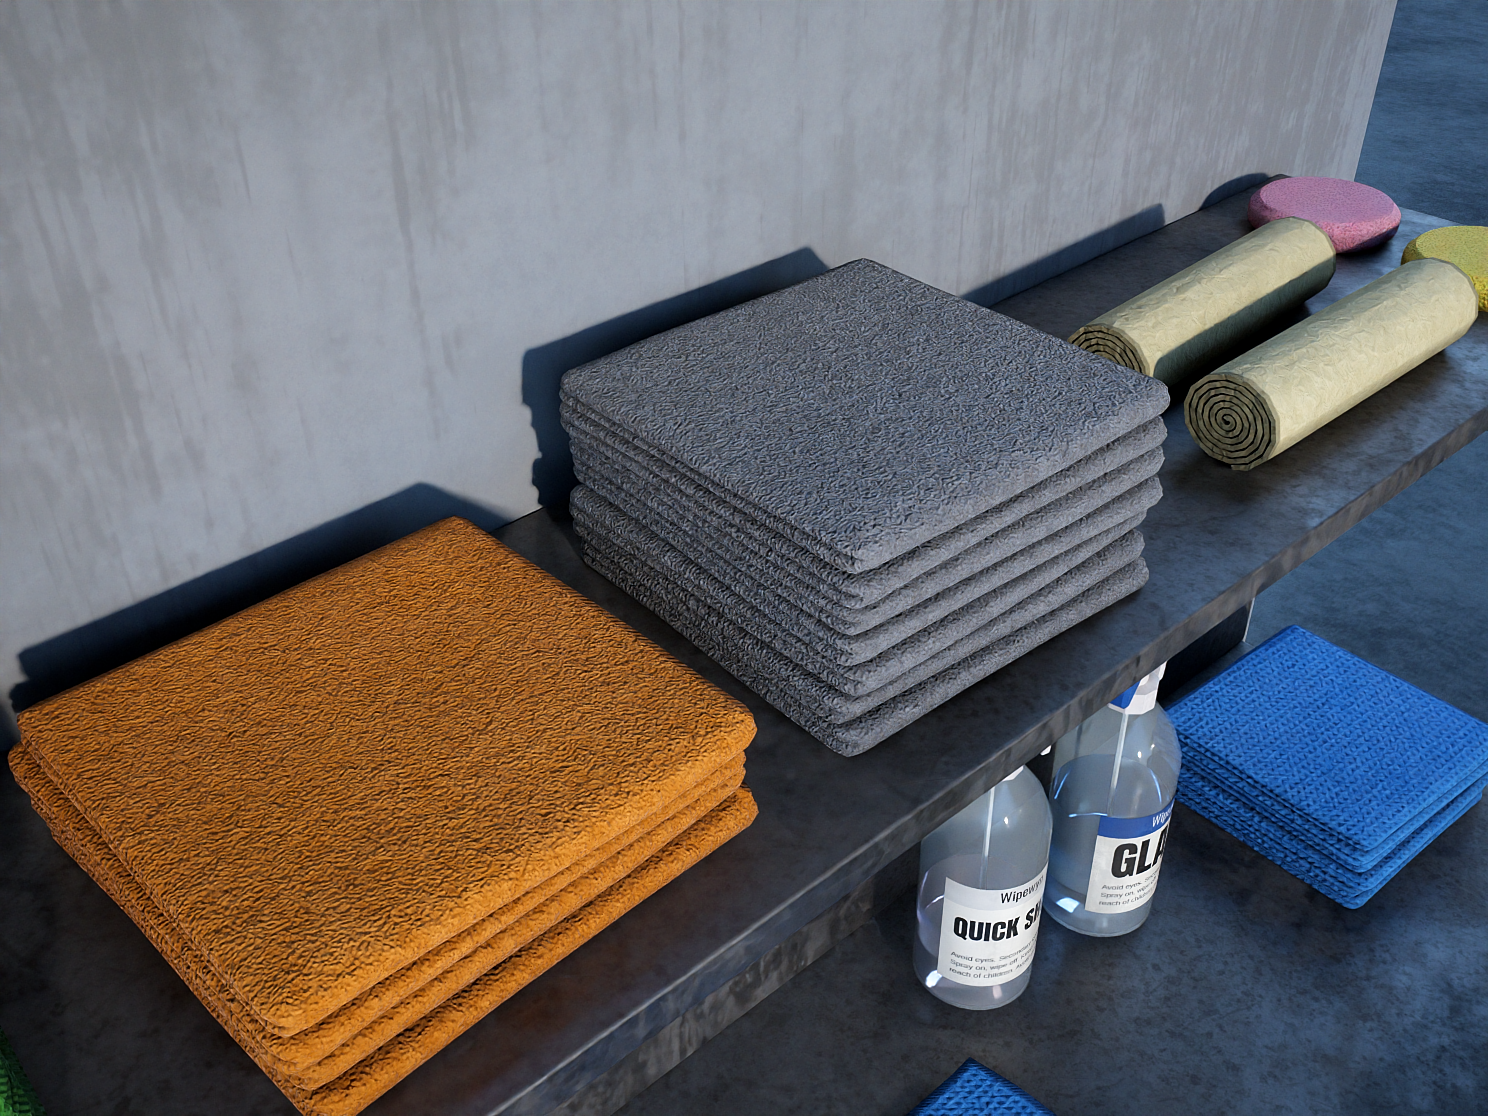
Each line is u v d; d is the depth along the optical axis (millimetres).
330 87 587
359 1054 459
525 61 643
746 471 585
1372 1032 1043
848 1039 1040
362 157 609
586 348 736
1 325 540
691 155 730
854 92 789
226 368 607
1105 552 671
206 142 563
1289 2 1048
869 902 1115
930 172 859
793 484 574
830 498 566
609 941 524
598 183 698
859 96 793
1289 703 1219
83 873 554
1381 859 1126
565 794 501
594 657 561
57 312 552
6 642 593
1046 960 1096
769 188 776
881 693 596
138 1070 483
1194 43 989
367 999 453
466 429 706
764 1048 1034
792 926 548
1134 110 974
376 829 488
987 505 578
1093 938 1113
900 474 579
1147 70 965
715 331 690
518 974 498
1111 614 680
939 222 885
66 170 533
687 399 634
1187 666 1343
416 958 457
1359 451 798
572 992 506
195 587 641
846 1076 1015
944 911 1012
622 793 502
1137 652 657
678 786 512
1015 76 876
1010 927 1008
